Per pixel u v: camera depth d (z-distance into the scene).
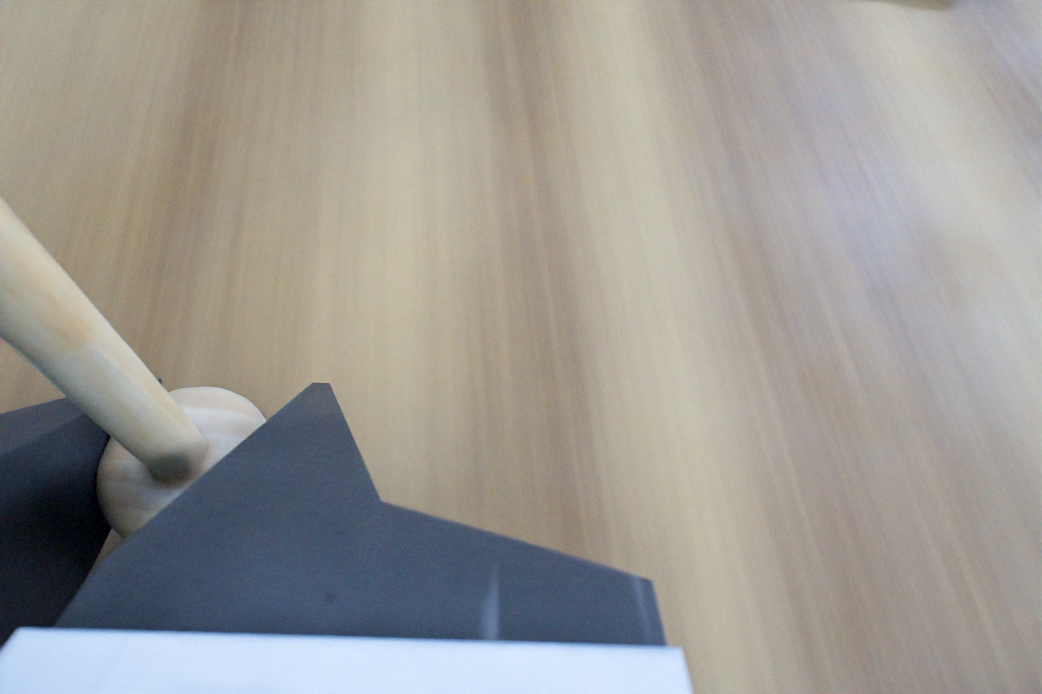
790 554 0.109
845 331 0.130
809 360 0.127
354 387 0.122
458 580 0.050
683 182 0.147
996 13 0.177
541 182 0.146
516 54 0.166
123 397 0.070
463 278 0.134
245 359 0.125
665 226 0.141
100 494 0.086
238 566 0.051
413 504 0.112
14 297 0.055
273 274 0.134
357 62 0.163
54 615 0.081
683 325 0.130
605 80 0.162
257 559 0.052
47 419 0.083
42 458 0.078
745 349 0.127
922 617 0.105
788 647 0.103
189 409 0.091
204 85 0.159
